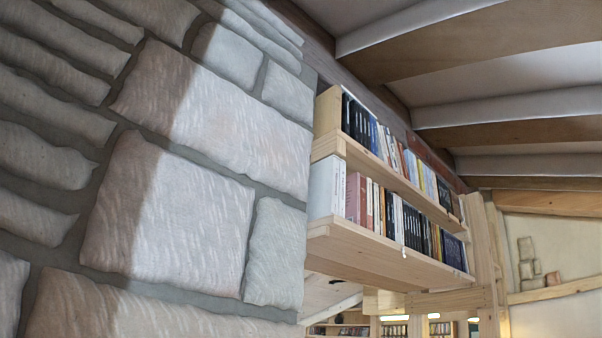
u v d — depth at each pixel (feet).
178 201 1.898
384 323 11.903
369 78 4.388
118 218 1.608
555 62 3.159
